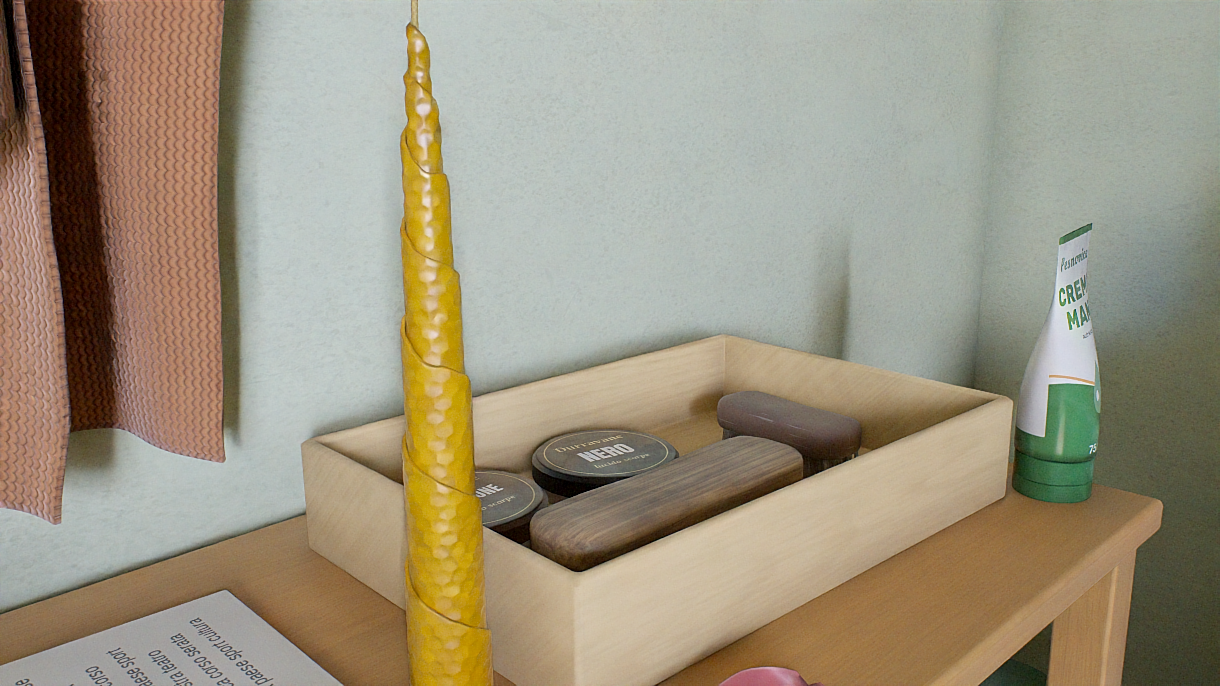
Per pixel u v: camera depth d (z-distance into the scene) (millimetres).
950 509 521
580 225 682
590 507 424
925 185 994
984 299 1115
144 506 507
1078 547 501
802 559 441
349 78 546
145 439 474
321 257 552
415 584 360
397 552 442
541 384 584
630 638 376
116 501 497
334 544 486
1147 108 972
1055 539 509
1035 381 543
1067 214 1039
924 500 502
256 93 512
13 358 388
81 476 484
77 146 432
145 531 509
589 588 357
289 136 528
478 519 360
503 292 644
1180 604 1034
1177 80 951
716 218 780
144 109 421
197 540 529
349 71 545
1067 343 528
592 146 677
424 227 331
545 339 676
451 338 341
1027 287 1080
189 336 446
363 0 544
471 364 636
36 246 366
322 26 531
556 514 418
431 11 575
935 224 1020
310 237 545
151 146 425
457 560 355
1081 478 549
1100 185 1013
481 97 608
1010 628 433
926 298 1033
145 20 410
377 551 455
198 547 530
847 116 880
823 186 873
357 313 573
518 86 626
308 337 554
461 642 360
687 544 388
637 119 703
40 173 353
